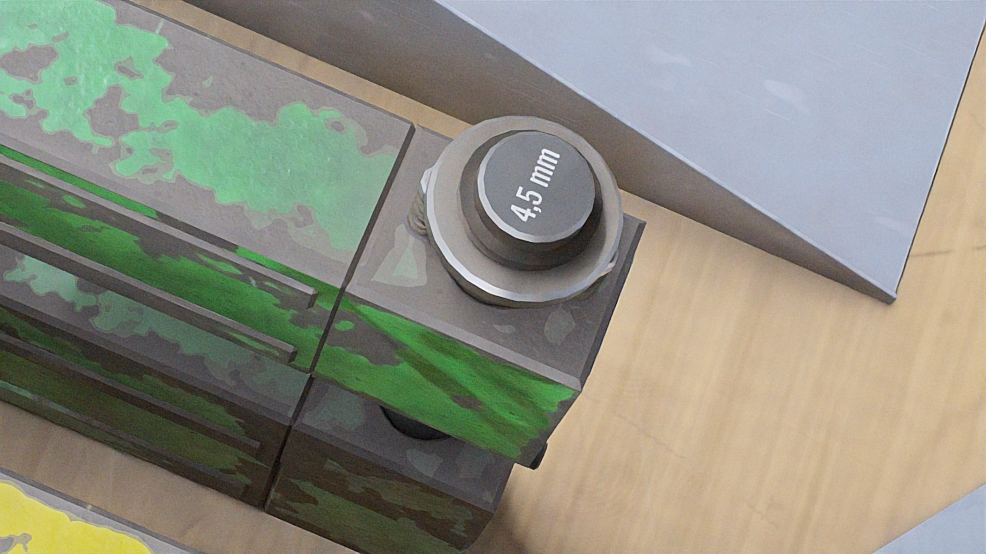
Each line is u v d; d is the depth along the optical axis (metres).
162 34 0.380
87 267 0.400
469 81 0.506
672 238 0.522
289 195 0.374
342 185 0.376
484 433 0.403
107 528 0.352
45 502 0.351
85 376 0.449
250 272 0.377
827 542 0.504
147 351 0.434
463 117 0.521
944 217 0.535
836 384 0.517
